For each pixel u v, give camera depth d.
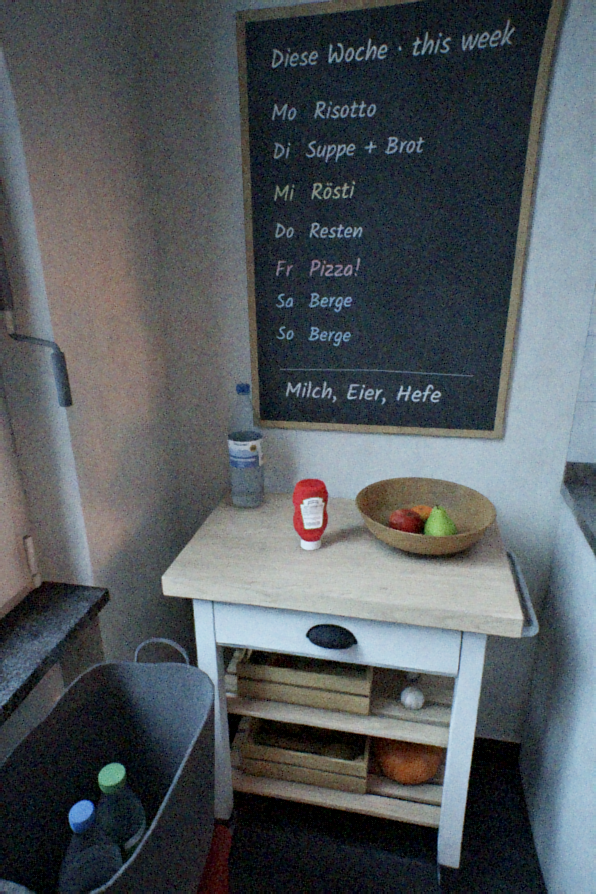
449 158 1.179
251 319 1.386
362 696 1.279
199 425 1.531
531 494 1.405
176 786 0.828
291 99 1.202
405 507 1.365
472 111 1.142
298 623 1.140
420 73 1.138
